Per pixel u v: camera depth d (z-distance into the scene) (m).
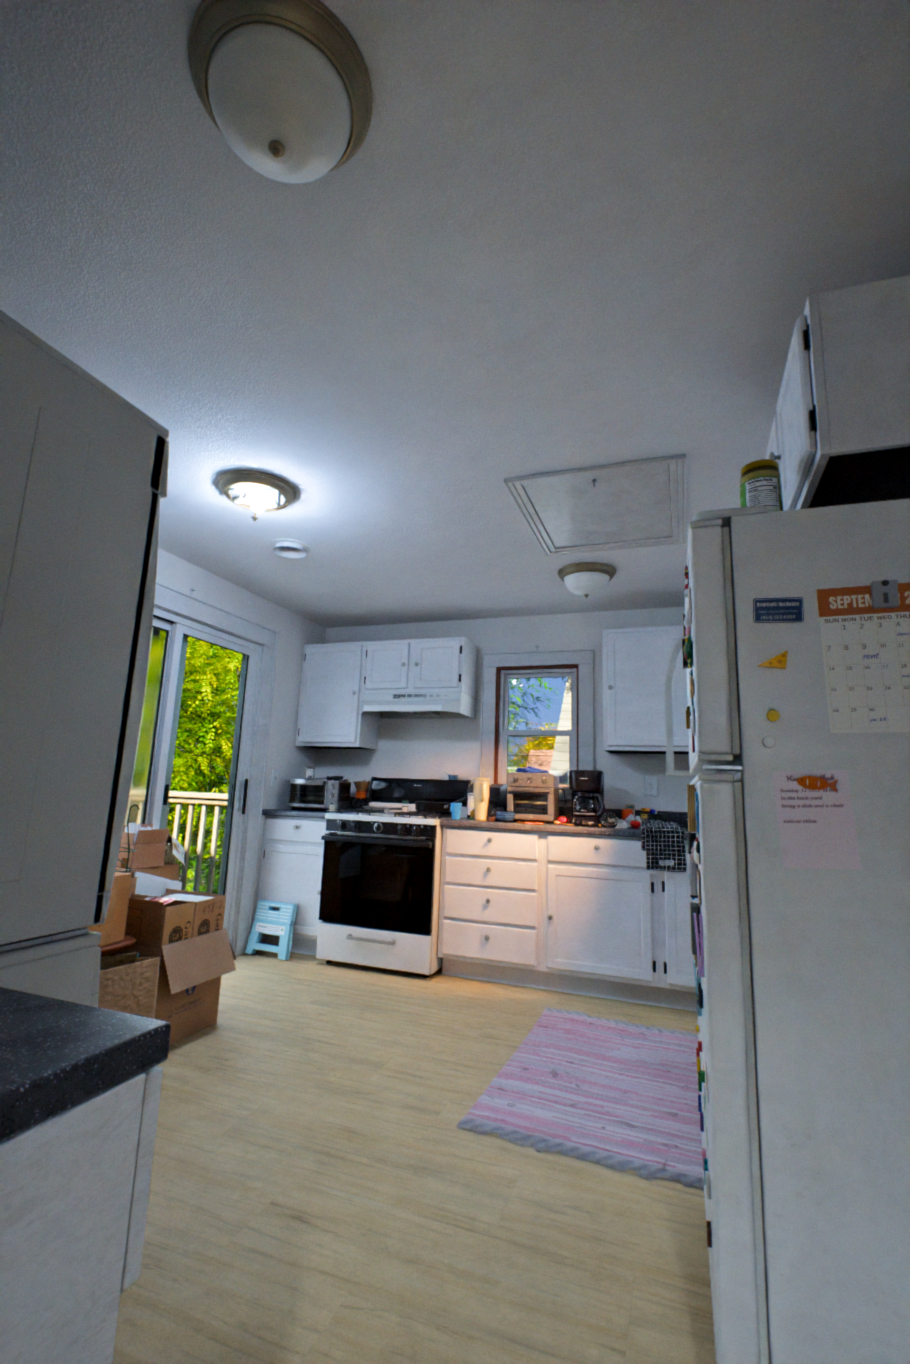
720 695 1.255
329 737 4.615
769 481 1.388
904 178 1.302
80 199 1.424
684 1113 2.219
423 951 3.692
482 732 4.534
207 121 1.245
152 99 1.208
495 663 4.599
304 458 2.514
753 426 2.181
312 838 4.181
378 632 5.010
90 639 0.967
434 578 3.873
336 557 3.584
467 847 3.809
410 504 2.882
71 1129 0.406
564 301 1.663
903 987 1.070
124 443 1.038
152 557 1.086
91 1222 0.418
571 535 3.151
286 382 2.044
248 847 4.162
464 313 1.719
